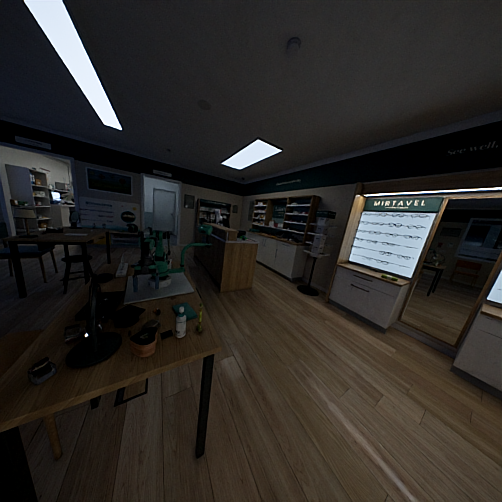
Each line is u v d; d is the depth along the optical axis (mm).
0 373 679
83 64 1562
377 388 1300
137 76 1659
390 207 2199
